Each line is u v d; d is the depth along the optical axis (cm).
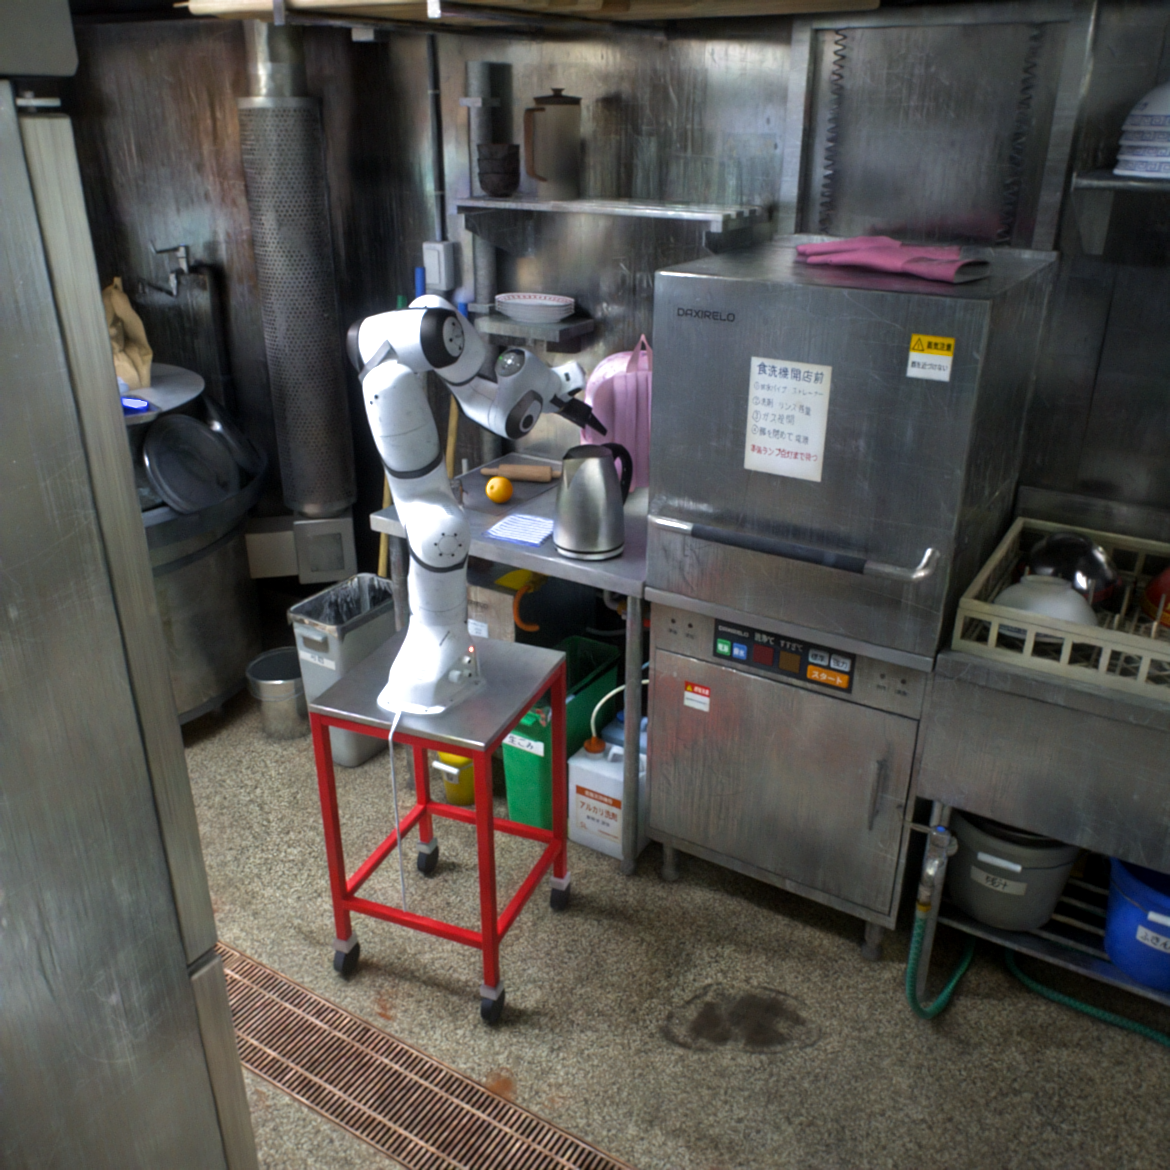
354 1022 218.9
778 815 229.4
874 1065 208.8
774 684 218.1
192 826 121.5
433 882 257.4
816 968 232.1
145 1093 121.7
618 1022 218.4
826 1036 215.3
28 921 103.3
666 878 257.7
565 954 235.8
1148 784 182.3
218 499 291.2
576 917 246.5
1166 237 203.9
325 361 306.2
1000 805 198.3
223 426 304.5
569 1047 212.7
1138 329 211.9
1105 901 226.8
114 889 111.4
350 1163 189.4
